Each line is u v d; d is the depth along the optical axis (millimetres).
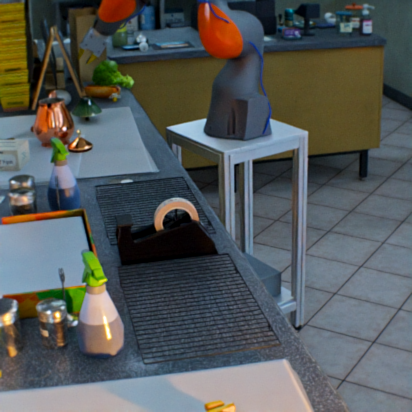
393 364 3052
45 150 2729
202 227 1929
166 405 1378
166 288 1813
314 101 4570
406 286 3632
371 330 3292
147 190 2376
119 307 1737
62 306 1565
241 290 1796
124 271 1895
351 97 4618
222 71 2968
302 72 4487
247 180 3362
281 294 3292
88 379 1485
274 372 1464
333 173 5021
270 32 4615
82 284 1737
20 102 3233
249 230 3456
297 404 1370
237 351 1540
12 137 2770
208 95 4401
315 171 5061
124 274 1881
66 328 1583
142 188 2392
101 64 3440
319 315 3421
